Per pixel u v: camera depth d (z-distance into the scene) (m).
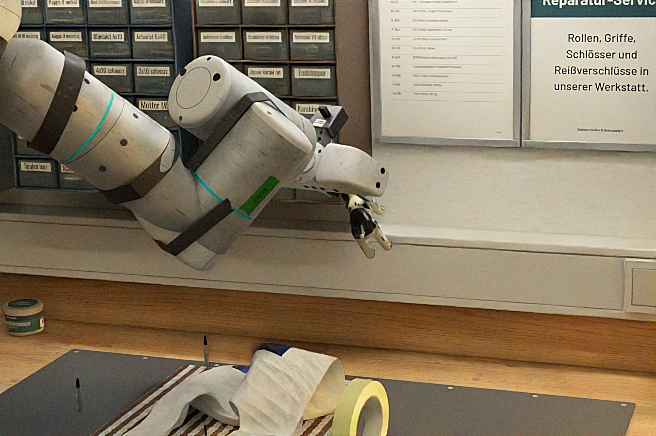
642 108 1.891
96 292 2.266
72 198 2.263
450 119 1.994
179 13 1.968
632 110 1.897
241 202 1.539
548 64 1.923
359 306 2.100
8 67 1.411
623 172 1.927
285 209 2.129
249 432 1.726
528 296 1.949
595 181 1.944
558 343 2.000
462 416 1.806
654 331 1.944
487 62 1.953
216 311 2.193
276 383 1.741
